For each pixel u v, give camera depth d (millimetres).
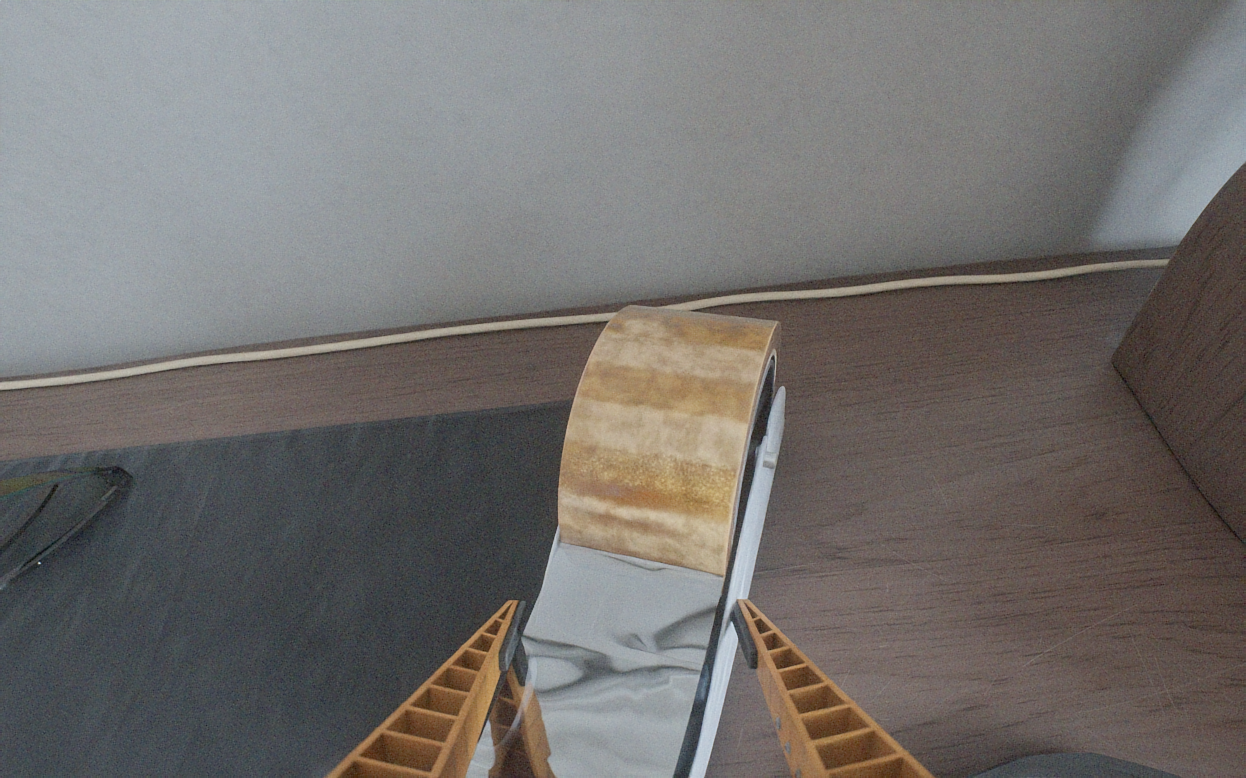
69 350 422
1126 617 236
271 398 361
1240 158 360
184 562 294
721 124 330
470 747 128
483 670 146
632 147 337
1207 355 252
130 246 360
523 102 314
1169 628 232
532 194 355
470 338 377
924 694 228
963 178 363
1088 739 211
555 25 286
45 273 370
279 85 296
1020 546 261
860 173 358
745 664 243
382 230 368
